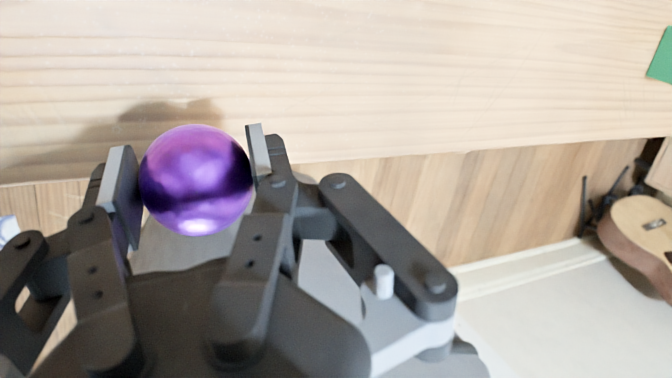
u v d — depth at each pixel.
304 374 0.101
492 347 1.487
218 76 0.233
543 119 0.371
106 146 0.224
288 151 0.274
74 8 0.191
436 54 0.290
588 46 0.354
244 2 0.222
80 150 0.219
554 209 1.909
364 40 0.262
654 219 1.831
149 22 0.207
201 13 0.215
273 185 0.150
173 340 0.109
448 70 0.301
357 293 0.751
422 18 0.273
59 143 0.213
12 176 0.210
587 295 1.814
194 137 0.170
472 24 0.292
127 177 0.169
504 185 1.667
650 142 2.038
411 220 1.525
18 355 0.126
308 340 0.107
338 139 0.287
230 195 0.172
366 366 0.104
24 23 0.184
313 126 0.273
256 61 0.239
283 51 0.243
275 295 0.118
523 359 1.462
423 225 1.565
